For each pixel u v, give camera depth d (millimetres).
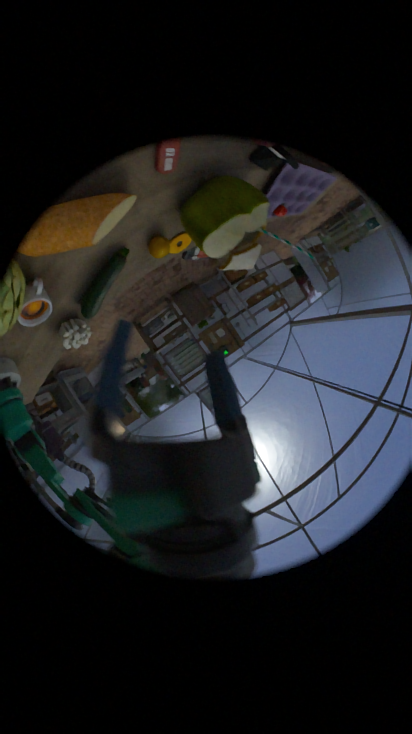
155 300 2499
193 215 177
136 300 1985
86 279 214
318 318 2585
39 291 105
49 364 314
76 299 236
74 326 253
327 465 519
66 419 1326
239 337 3375
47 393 1287
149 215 177
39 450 126
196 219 179
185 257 1015
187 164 98
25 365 202
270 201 247
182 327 2818
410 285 600
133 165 65
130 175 79
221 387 104
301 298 3491
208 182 142
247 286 2872
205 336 3269
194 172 119
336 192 975
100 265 213
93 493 136
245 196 135
